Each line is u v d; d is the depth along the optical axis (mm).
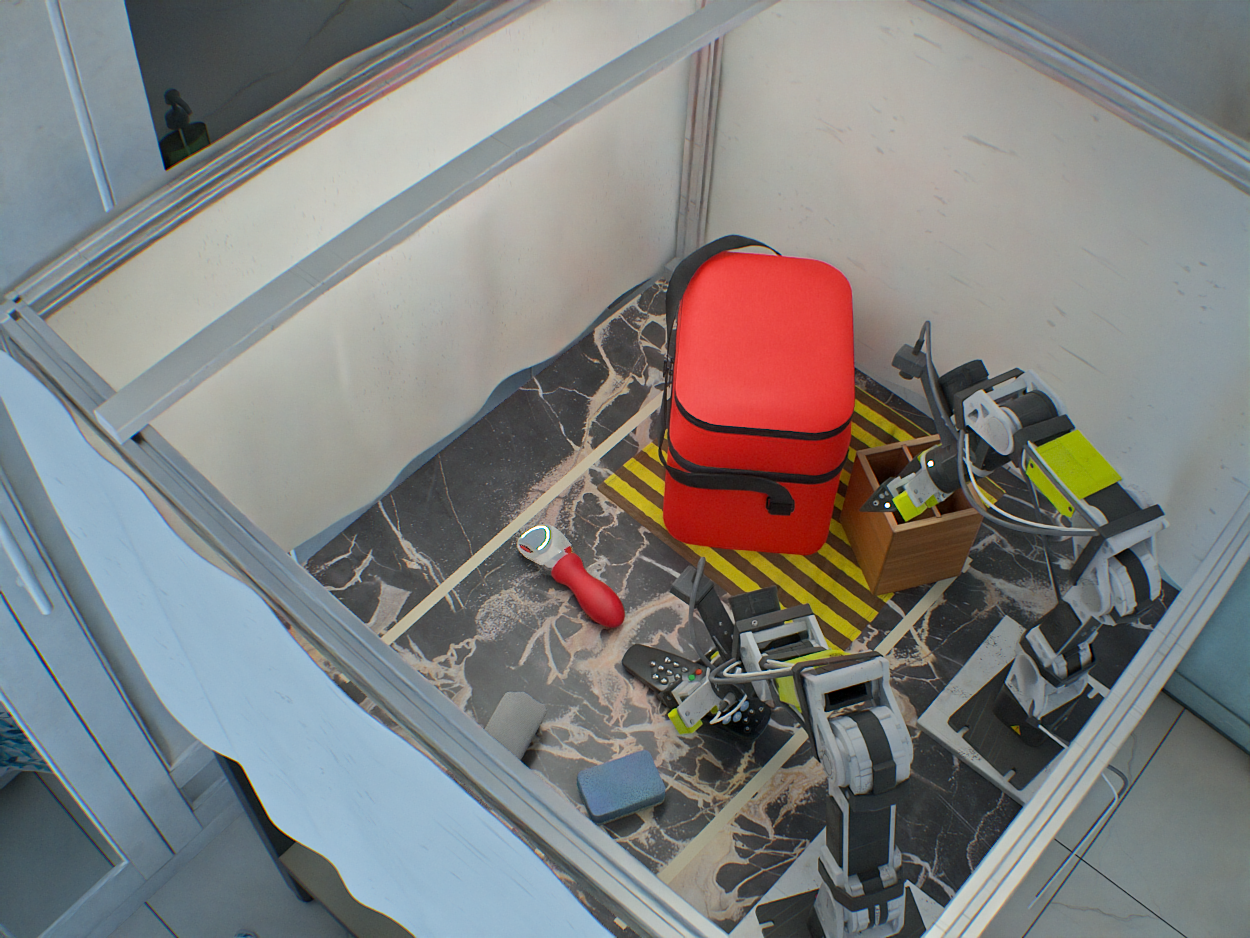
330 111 1250
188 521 989
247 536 963
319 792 1239
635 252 1999
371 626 1699
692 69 1770
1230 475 1634
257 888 2257
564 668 1686
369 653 923
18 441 1413
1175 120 1328
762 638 1476
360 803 1148
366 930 2001
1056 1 2373
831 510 1753
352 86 1261
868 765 1243
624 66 1273
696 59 1751
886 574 1733
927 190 1690
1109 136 1443
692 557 1789
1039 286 1669
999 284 1723
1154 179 1436
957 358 1869
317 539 1969
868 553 1753
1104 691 1702
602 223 1877
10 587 1519
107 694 1804
